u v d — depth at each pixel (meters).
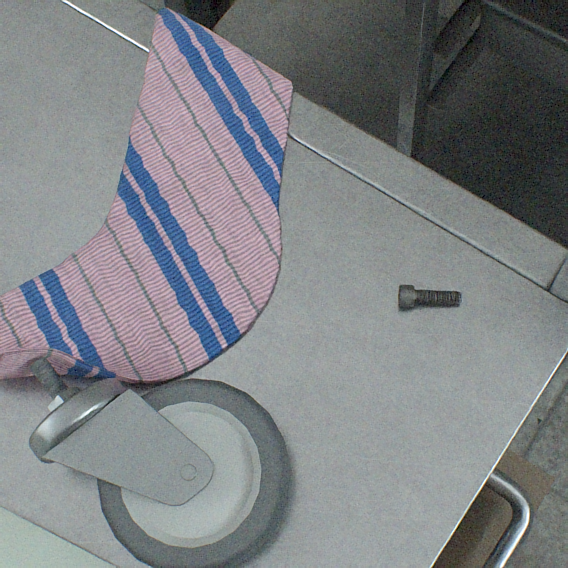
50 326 0.498
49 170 0.535
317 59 1.173
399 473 0.459
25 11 0.574
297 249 0.505
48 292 0.504
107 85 0.551
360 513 0.454
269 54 1.181
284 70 1.171
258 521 0.427
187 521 0.434
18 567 0.456
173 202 0.517
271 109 0.530
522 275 0.490
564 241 1.062
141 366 0.484
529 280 0.489
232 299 0.493
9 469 0.477
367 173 0.516
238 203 0.513
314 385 0.478
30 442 0.439
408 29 0.866
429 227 0.502
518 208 1.080
